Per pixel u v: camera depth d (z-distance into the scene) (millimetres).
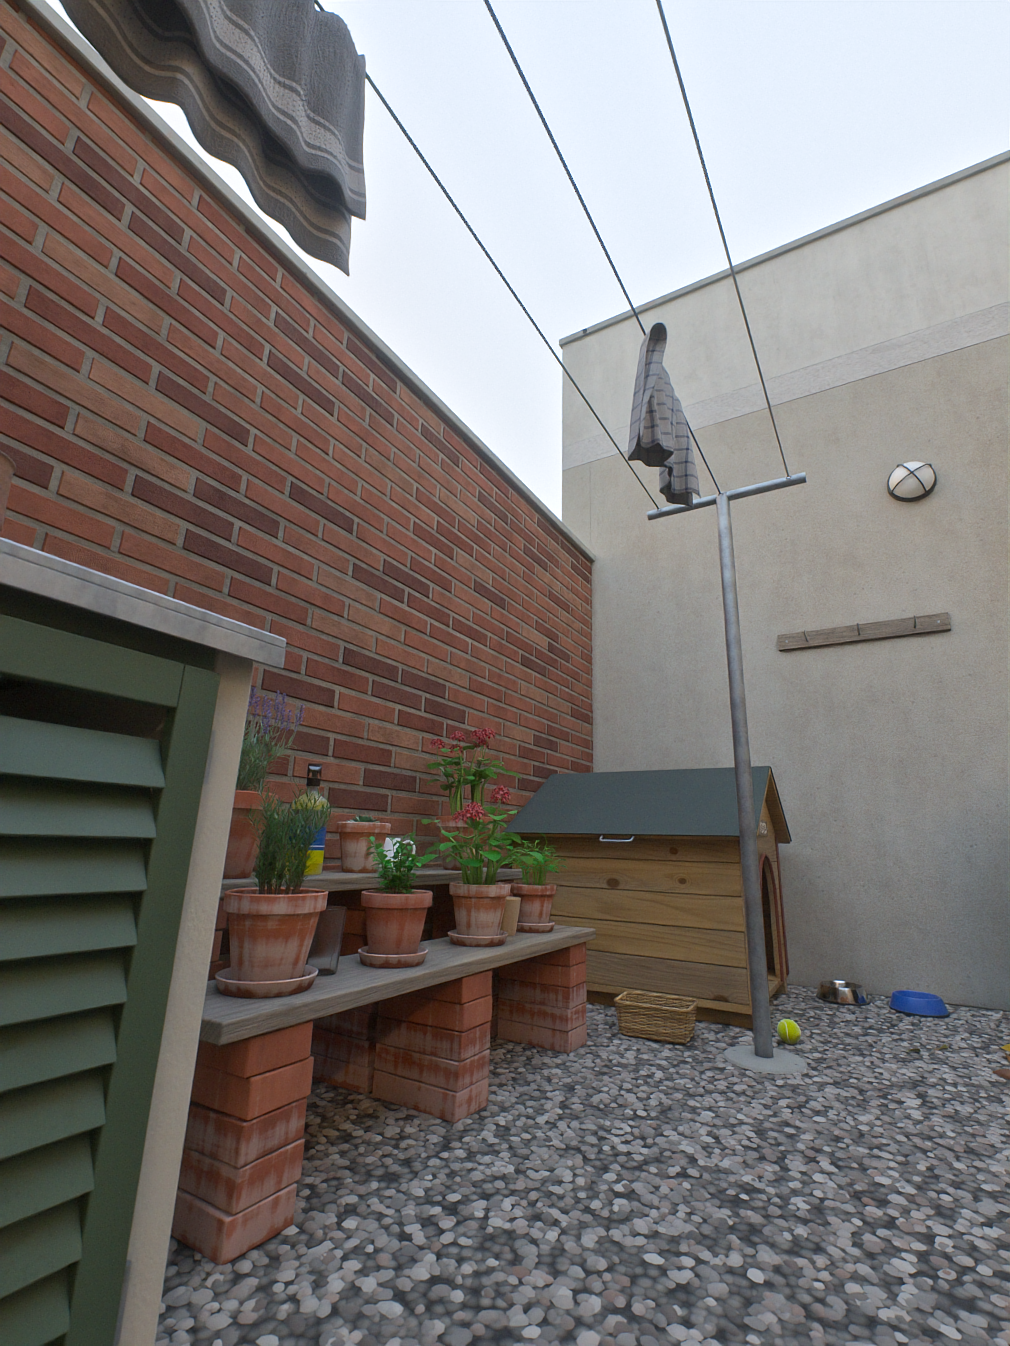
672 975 2094
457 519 2479
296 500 1755
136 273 1415
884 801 2636
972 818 2469
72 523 1237
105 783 586
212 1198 855
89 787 594
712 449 3477
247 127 767
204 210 1599
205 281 1576
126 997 579
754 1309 759
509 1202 978
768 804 2588
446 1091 1277
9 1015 503
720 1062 1645
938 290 3060
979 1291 799
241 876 1246
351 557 1926
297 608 1711
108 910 588
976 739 2527
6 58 1231
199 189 1596
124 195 1413
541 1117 1285
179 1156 627
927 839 2527
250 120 773
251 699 1428
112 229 1379
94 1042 559
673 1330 722
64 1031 546
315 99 850
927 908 2470
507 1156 1124
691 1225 929
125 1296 556
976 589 2660
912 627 2730
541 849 2458
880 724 2716
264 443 1679
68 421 1256
